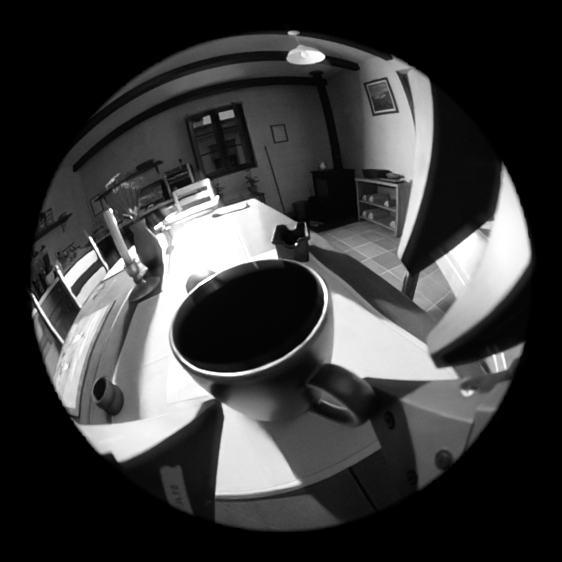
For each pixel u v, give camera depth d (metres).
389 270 1.451
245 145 2.372
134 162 1.864
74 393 0.121
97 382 0.130
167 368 0.184
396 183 1.577
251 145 2.464
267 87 1.873
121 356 0.204
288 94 2.024
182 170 1.984
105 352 0.214
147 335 0.238
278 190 2.680
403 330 0.168
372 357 0.155
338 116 2.168
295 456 0.098
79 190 1.466
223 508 0.054
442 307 0.986
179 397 0.151
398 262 1.510
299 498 0.065
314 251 0.345
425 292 1.142
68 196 1.183
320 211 3.023
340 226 2.408
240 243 0.456
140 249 0.420
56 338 0.285
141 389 0.158
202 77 1.144
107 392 0.120
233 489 0.074
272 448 0.106
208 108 1.856
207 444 0.052
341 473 0.078
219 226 0.653
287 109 2.185
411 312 0.184
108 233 1.767
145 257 0.435
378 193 2.175
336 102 1.986
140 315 0.285
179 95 1.393
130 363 0.193
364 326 0.186
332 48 0.734
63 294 0.860
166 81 0.792
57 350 0.271
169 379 0.170
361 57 0.824
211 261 0.405
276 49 0.815
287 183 2.860
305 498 0.064
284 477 0.083
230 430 0.122
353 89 1.517
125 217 1.947
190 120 1.841
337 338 0.183
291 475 0.084
